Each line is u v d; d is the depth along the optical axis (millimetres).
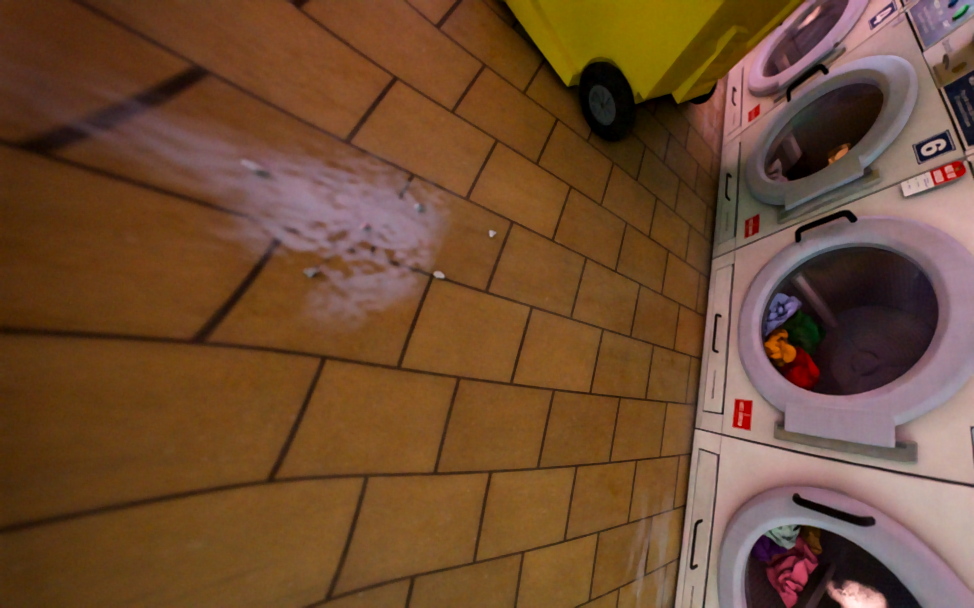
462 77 471
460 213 472
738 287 951
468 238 481
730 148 1234
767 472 684
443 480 419
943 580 352
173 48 272
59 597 226
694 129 1138
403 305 400
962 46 533
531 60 586
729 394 856
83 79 248
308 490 297
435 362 430
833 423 559
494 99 520
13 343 222
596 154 726
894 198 600
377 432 360
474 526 443
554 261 615
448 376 443
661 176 935
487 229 508
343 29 351
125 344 238
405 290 403
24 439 221
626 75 596
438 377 431
